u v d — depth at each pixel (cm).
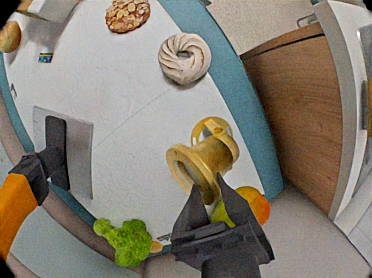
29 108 19.4
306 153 28.1
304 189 35.9
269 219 39.5
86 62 20.1
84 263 24.2
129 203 32.5
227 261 8.7
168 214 35.4
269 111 36.2
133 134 26.9
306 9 68.9
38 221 18.9
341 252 14.1
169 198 33.4
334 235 19.5
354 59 7.0
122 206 32.7
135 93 24.3
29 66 15.5
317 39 10.3
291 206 37.8
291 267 21.7
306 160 29.3
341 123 13.9
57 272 13.9
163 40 21.5
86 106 23.3
